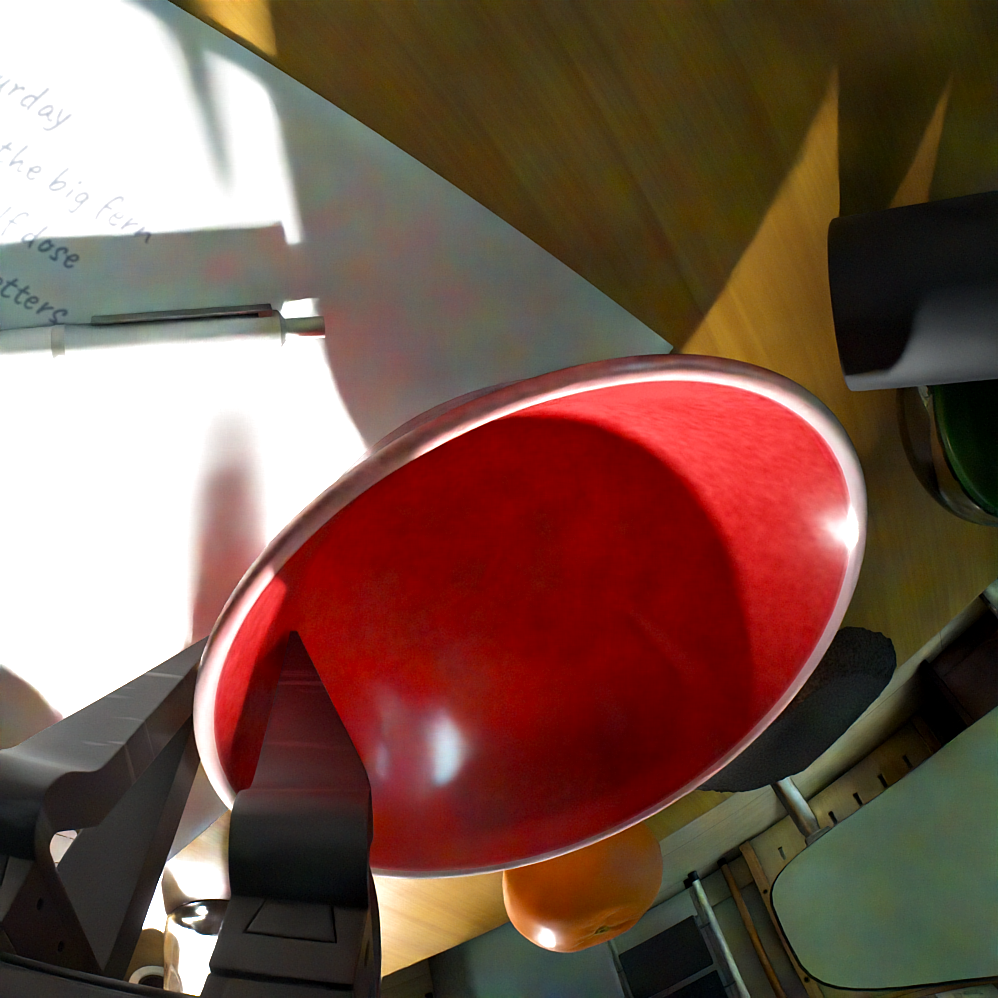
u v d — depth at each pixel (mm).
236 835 104
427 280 182
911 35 152
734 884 1660
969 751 437
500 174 171
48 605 224
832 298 155
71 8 155
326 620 191
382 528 191
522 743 196
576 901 240
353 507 178
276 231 176
